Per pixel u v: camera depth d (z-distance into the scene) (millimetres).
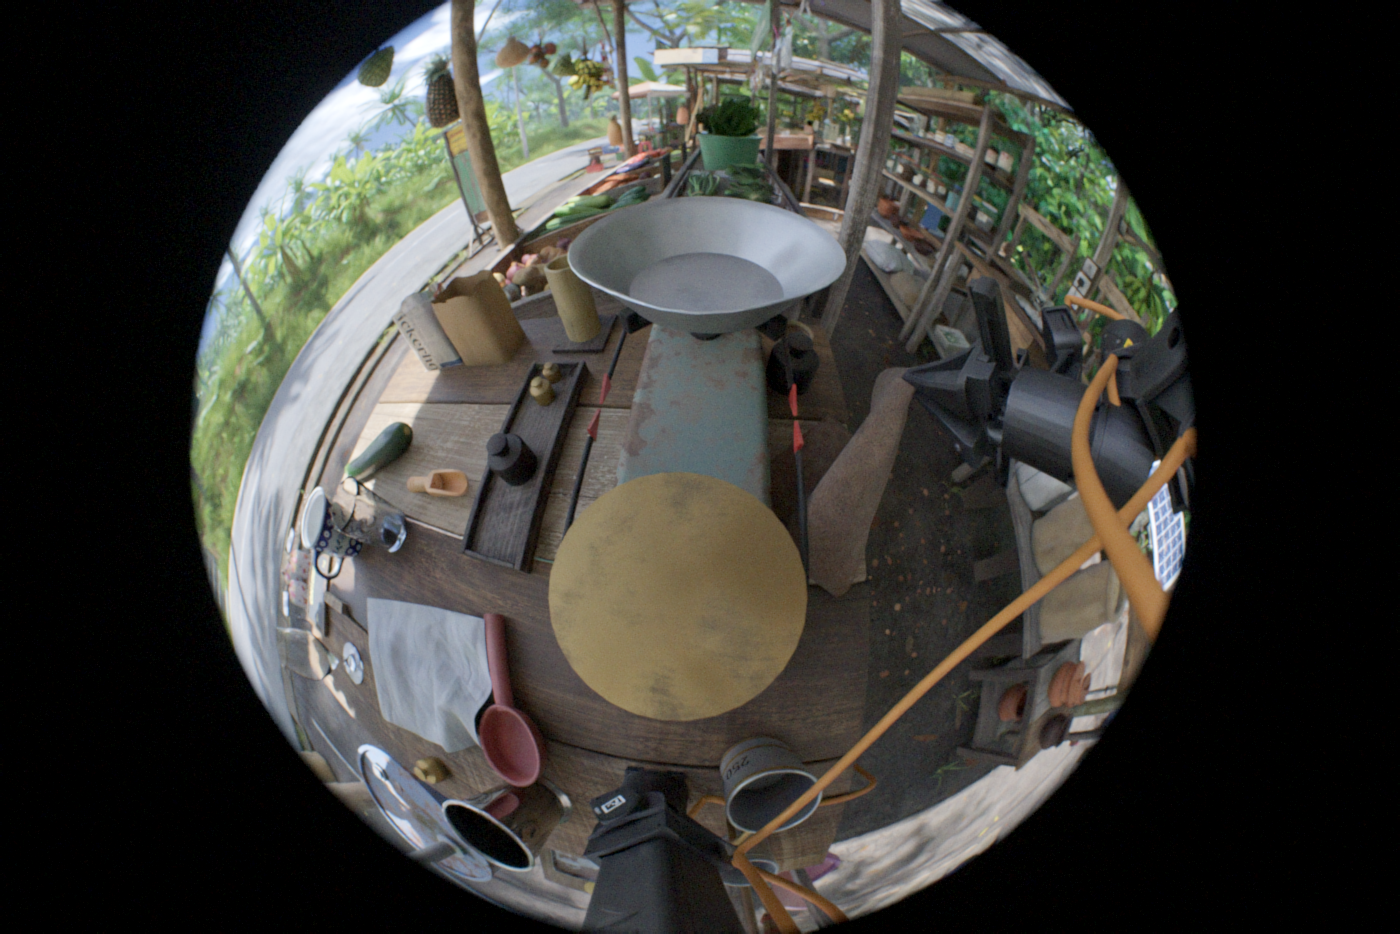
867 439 217
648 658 130
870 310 1830
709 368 305
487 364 429
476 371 424
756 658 129
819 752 173
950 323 1474
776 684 218
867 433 218
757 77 783
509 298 529
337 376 1691
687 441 262
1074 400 68
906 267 1769
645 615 142
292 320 2462
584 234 244
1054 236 459
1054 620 397
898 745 595
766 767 130
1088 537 359
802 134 2260
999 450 139
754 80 892
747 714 204
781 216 275
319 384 1694
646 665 128
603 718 200
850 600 254
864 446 217
